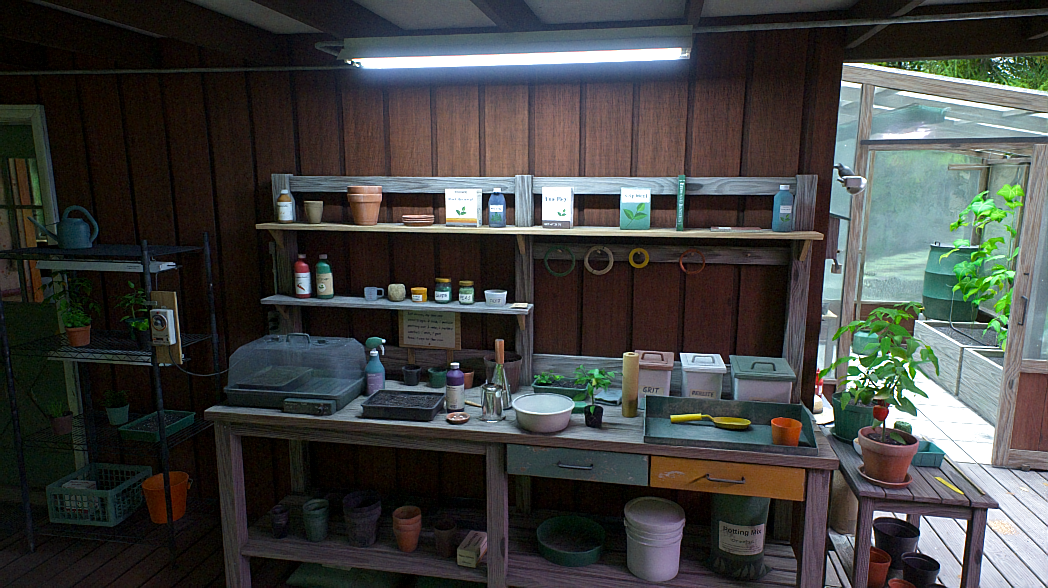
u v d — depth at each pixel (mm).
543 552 2771
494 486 2561
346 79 3034
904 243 24548
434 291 2963
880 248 22465
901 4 2007
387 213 3114
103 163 3346
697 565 2732
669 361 2709
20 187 4879
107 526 3261
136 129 3280
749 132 2748
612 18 2722
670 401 2601
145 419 3313
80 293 3506
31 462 3904
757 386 2563
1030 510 3721
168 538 3148
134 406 3566
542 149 2919
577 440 2432
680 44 2160
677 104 2781
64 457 3854
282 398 2722
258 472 3492
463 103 2951
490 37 2322
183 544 3338
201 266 3344
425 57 2371
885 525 2778
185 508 3370
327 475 3416
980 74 16841
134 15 2246
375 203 2925
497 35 2316
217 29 2653
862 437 2355
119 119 3287
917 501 2277
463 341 3147
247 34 2840
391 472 3343
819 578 2379
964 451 4480
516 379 2908
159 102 3232
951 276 6433
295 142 3145
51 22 2643
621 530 2993
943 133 6025
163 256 3376
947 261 6448
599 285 2976
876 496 2300
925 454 2475
